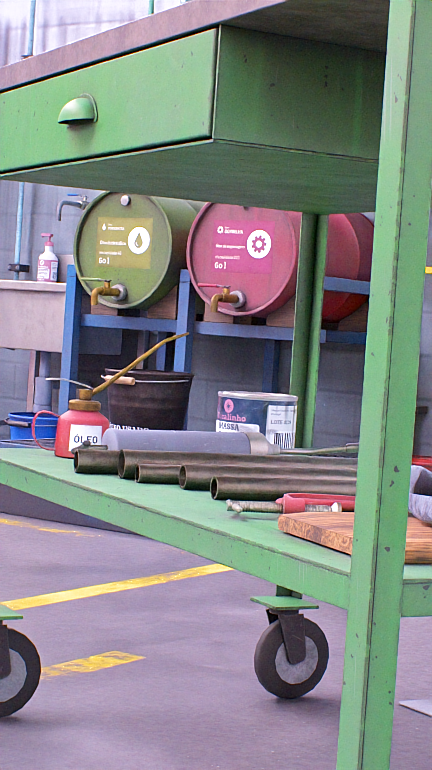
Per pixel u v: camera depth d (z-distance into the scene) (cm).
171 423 454.2
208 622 322.1
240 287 459.2
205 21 166.8
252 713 249.0
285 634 257.1
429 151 133.6
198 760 220.2
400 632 325.1
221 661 285.8
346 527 152.9
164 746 226.3
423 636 322.4
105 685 261.2
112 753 220.9
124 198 481.8
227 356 536.7
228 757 222.8
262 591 364.1
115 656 284.0
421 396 495.4
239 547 155.9
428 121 133.3
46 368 546.1
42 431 538.1
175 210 480.5
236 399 239.0
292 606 254.8
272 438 238.7
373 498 133.9
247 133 167.2
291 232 448.1
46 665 273.1
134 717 241.6
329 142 172.3
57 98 205.7
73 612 323.2
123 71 186.5
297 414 262.8
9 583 352.3
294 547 151.0
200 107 167.4
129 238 482.1
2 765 211.5
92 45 195.0
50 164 213.6
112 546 419.4
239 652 294.7
